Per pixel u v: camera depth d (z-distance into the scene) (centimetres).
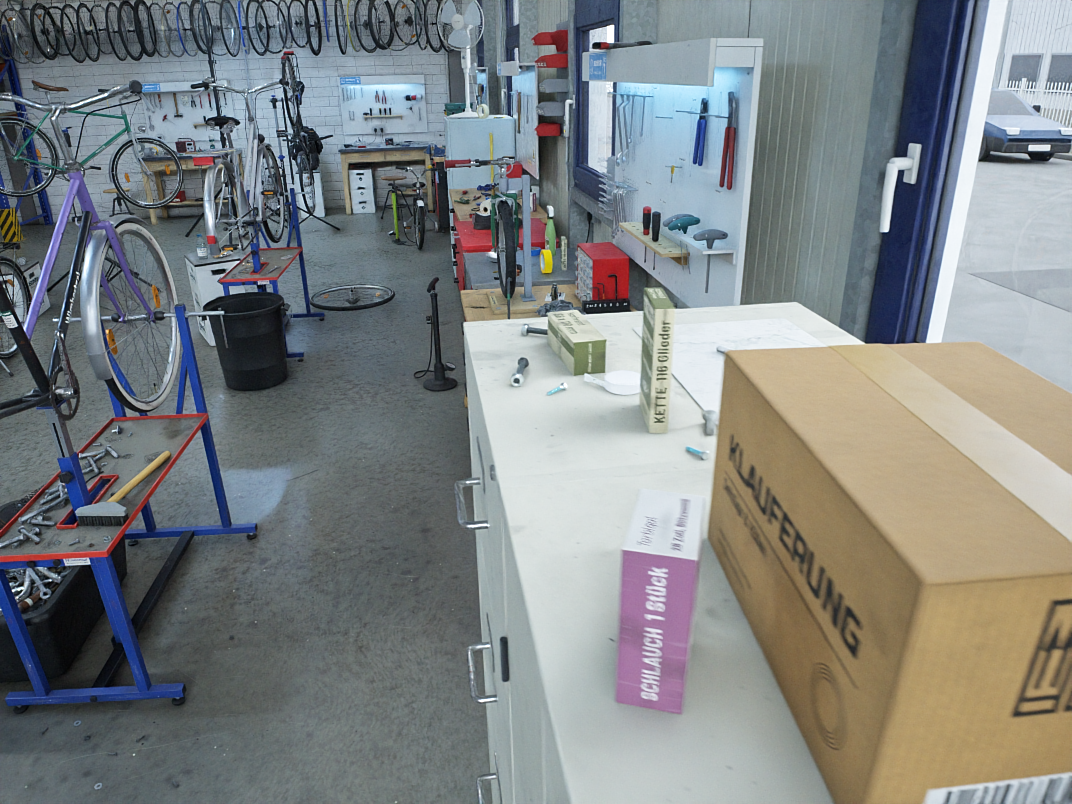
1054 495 38.5
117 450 257.2
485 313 306.5
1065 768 38.5
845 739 40.4
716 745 46.1
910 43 131.2
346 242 841.8
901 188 135.0
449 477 351.8
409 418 412.0
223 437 392.9
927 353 58.3
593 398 95.5
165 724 217.5
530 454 81.8
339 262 753.1
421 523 316.3
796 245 202.1
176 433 269.2
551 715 48.6
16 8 893.2
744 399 55.1
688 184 231.8
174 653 245.1
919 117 128.1
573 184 428.2
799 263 201.4
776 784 43.4
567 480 76.5
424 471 357.3
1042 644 34.4
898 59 132.0
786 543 48.1
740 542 57.4
